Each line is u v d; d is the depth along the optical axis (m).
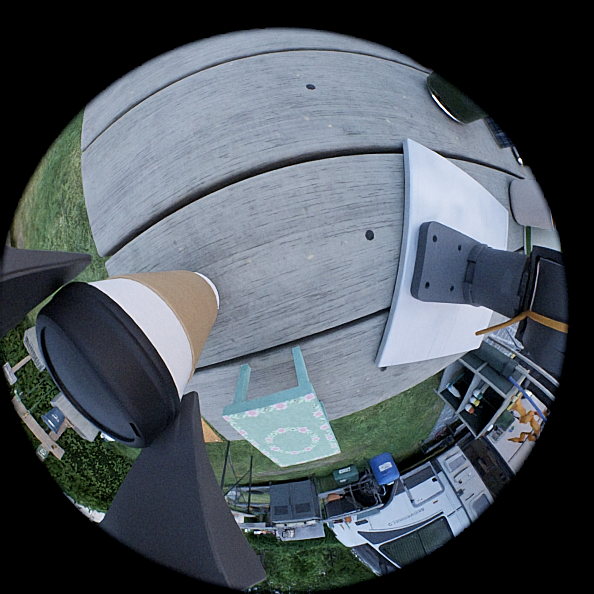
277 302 0.134
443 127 0.071
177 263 0.118
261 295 0.131
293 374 0.162
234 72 0.056
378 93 0.065
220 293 0.129
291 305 0.136
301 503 1.483
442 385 1.191
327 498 1.513
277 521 1.288
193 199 0.111
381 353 0.151
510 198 0.087
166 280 0.065
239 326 0.140
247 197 0.105
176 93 0.058
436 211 0.101
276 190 0.104
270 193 0.105
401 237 0.119
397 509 1.196
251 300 0.132
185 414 0.056
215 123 0.079
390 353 0.149
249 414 0.094
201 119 0.075
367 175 0.100
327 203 0.109
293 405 0.093
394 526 0.960
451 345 0.156
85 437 0.986
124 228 0.101
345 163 0.097
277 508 1.469
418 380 0.186
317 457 0.126
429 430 1.811
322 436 0.110
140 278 0.052
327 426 0.105
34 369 0.772
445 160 0.081
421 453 2.348
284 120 0.082
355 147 0.093
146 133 0.072
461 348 0.161
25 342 0.623
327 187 0.104
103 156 0.070
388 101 0.068
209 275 0.123
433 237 0.104
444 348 0.156
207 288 0.101
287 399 0.092
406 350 0.150
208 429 1.294
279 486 1.800
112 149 0.069
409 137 0.083
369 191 0.105
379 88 0.062
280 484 1.825
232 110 0.075
